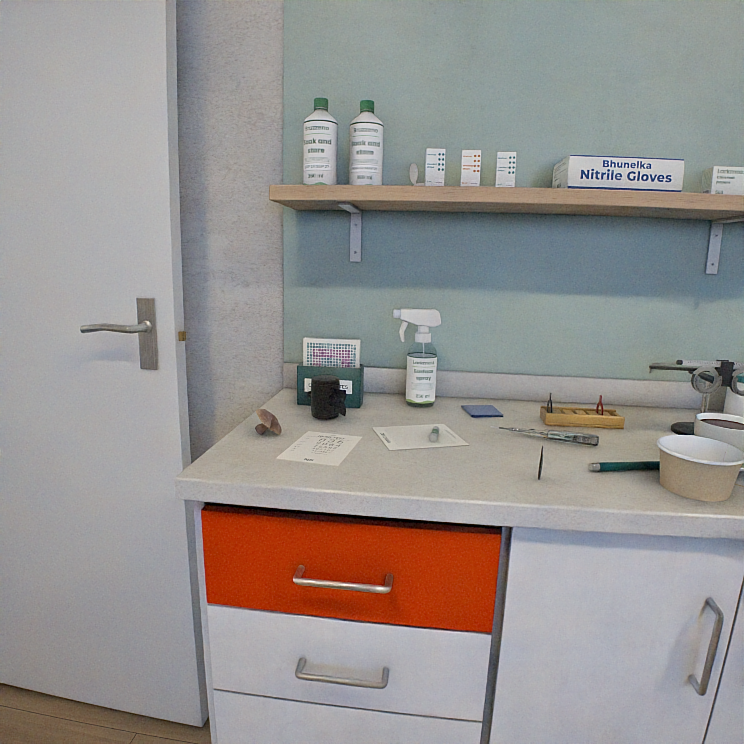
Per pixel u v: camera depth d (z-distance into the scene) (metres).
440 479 0.746
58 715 1.287
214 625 0.792
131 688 1.287
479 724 0.770
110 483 1.171
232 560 0.764
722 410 1.140
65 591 1.257
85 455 1.168
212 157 1.187
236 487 0.717
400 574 0.735
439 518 0.689
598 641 0.719
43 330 1.123
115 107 1.001
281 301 1.233
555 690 0.743
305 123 1.020
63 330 1.114
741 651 0.696
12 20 0.999
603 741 0.751
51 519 1.220
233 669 0.805
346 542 0.735
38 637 1.305
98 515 1.194
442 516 0.688
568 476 0.764
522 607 0.722
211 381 1.295
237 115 1.161
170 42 0.975
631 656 0.717
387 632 0.756
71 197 1.052
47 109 1.024
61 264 1.085
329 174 1.032
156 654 1.249
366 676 0.776
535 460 0.826
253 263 1.224
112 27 0.971
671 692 0.721
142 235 1.043
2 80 1.027
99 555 1.217
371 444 0.883
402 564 0.731
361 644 0.766
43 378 1.146
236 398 1.296
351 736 0.803
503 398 1.195
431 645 0.752
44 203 1.064
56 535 1.227
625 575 0.694
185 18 1.132
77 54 0.992
